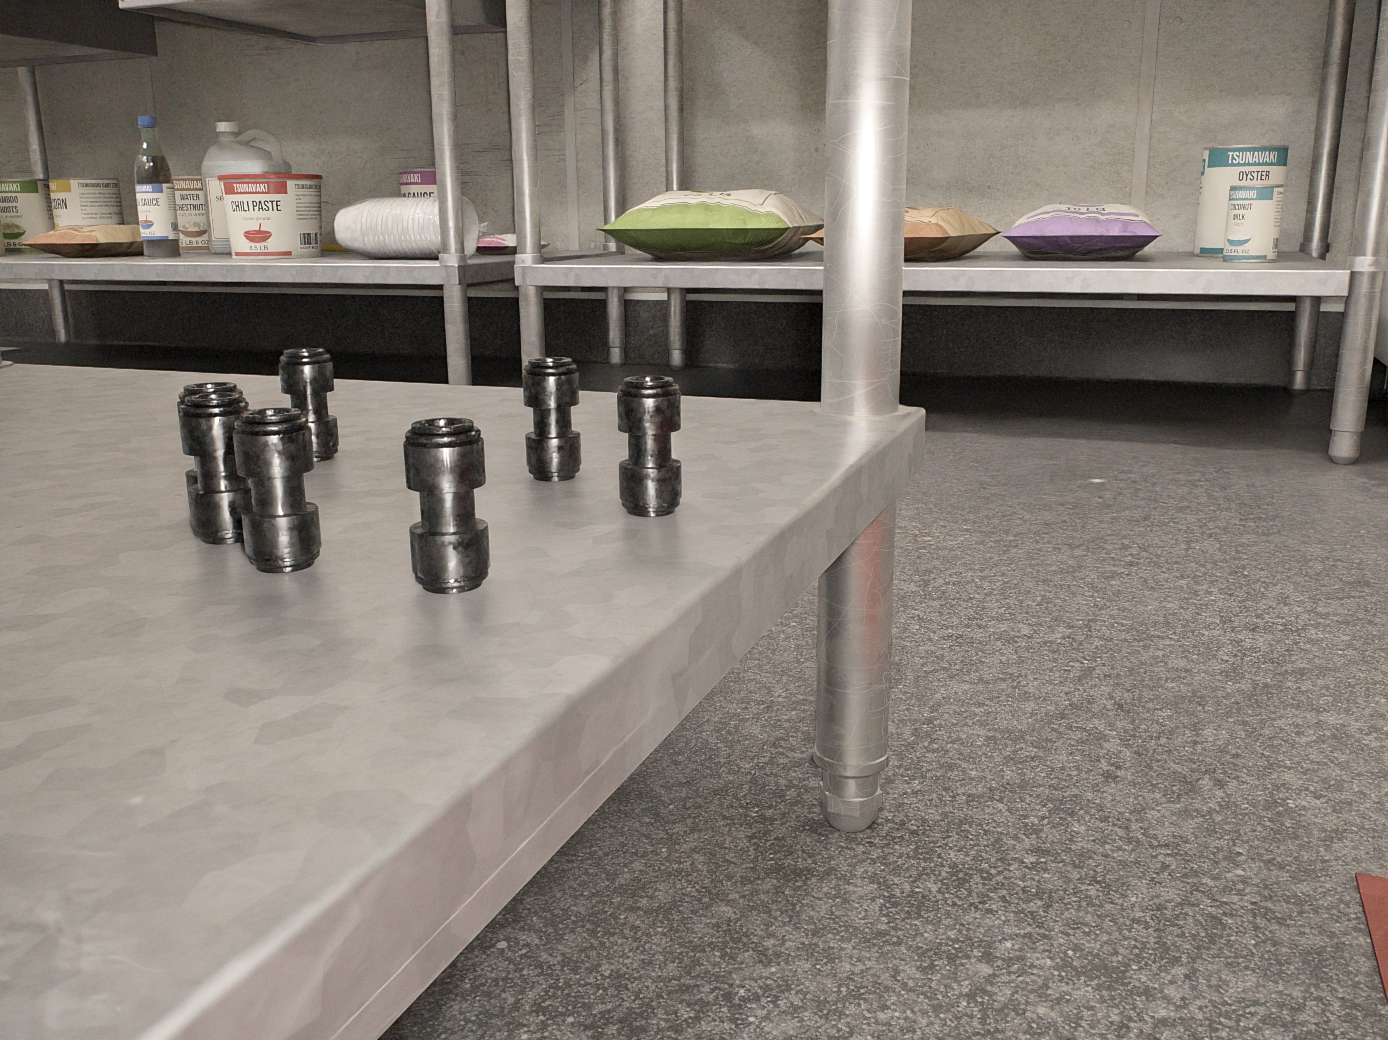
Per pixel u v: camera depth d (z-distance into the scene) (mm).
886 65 575
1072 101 2314
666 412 413
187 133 3097
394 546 390
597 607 328
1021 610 1054
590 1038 515
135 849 205
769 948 576
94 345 3325
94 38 2652
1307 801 712
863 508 527
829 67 589
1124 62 2266
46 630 314
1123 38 2257
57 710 263
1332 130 2100
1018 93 2346
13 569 369
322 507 443
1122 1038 511
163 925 183
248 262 2244
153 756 240
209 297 3185
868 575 637
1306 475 1565
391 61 2833
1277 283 1601
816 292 2586
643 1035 516
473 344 2921
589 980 554
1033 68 2326
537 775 255
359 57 2862
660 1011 532
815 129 2506
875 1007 533
